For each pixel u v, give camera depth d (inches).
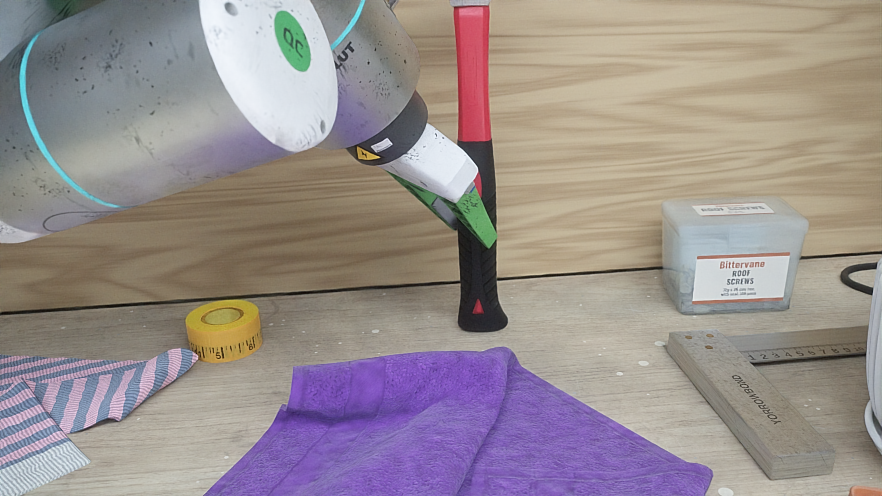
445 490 19.74
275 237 31.04
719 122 30.88
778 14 29.57
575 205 31.61
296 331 29.06
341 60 18.77
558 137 30.55
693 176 31.59
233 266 31.32
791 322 28.34
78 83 14.88
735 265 28.16
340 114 19.82
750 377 23.81
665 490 19.52
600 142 30.76
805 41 30.02
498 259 32.17
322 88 16.15
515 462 21.48
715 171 31.59
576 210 31.69
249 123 14.47
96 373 26.62
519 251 32.12
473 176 22.83
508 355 25.19
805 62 30.31
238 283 31.59
